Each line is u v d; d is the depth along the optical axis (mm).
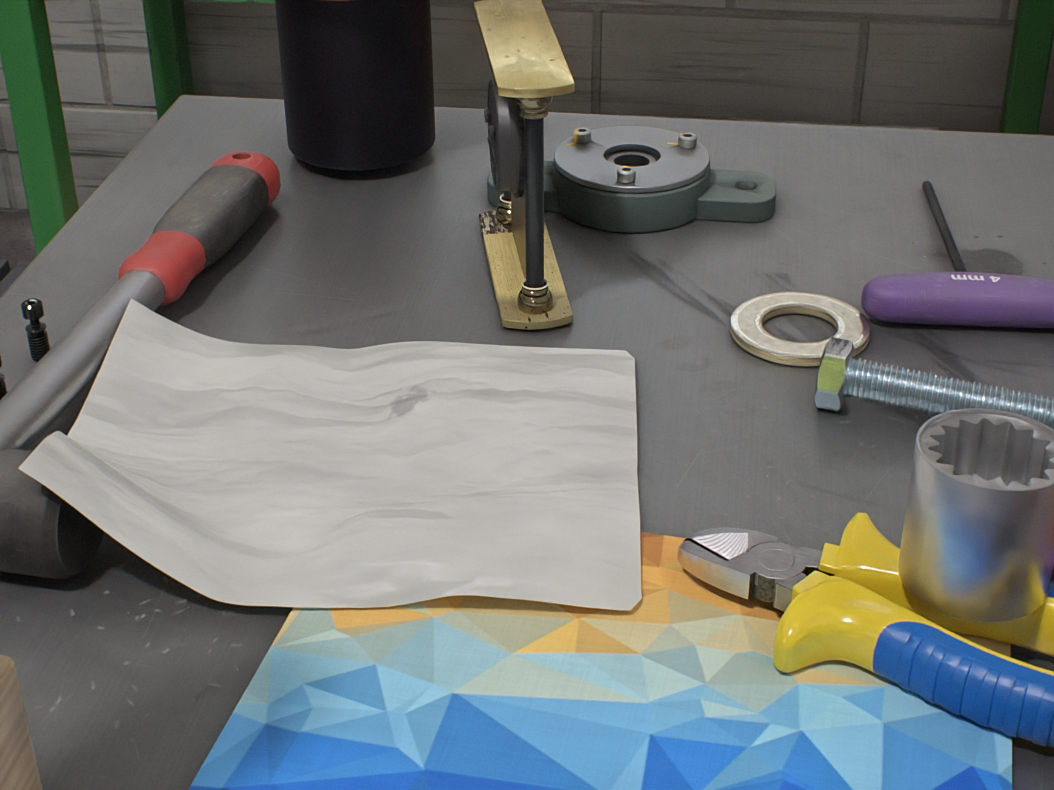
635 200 738
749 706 472
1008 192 783
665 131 790
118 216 767
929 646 465
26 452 526
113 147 2757
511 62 639
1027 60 2376
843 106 2538
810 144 835
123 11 2628
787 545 513
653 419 611
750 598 514
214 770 451
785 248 733
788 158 820
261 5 2589
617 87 2575
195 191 728
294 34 769
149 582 529
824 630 478
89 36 2659
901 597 496
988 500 451
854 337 653
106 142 2754
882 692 477
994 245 734
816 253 729
